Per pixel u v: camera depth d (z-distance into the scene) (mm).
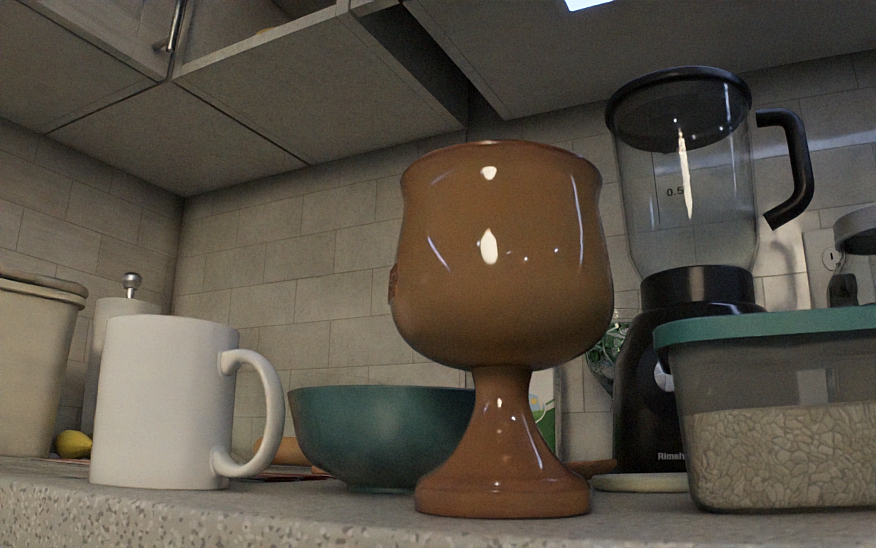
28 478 336
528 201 259
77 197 1051
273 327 1077
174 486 336
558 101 912
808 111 768
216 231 1201
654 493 384
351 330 1002
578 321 257
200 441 352
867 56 747
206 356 364
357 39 776
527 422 271
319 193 1103
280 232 1123
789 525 193
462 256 253
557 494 243
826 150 748
